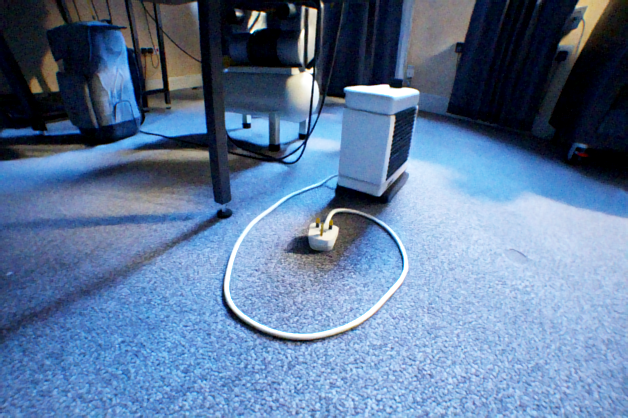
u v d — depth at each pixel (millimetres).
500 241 533
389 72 1755
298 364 311
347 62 1886
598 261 483
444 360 314
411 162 896
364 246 506
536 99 1370
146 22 2000
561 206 692
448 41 1564
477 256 489
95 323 332
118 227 524
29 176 732
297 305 387
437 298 402
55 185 682
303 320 365
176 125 1225
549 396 270
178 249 477
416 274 446
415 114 688
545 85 1391
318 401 274
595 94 897
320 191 684
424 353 323
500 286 422
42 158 868
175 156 870
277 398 275
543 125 1466
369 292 411
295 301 393
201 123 1249
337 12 1731
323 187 703
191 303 378
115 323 336
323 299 398
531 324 355
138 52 1354
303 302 392
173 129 1164
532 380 286
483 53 1436
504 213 636
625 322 359
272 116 865
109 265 430
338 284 424
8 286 374
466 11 1440
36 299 356
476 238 539
